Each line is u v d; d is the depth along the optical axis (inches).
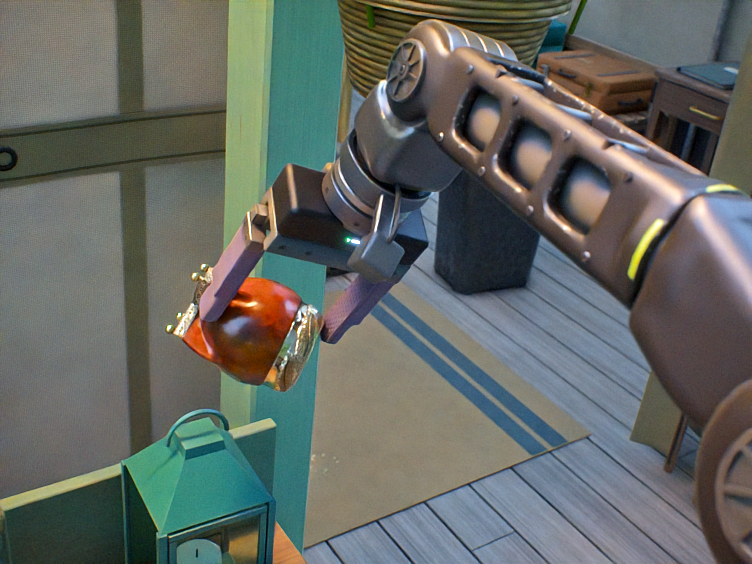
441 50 21.03
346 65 144.39
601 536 90.40
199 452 31.66
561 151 17.41
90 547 36.24
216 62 41.22
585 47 171.08
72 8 36.35
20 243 39.72
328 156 37.63
